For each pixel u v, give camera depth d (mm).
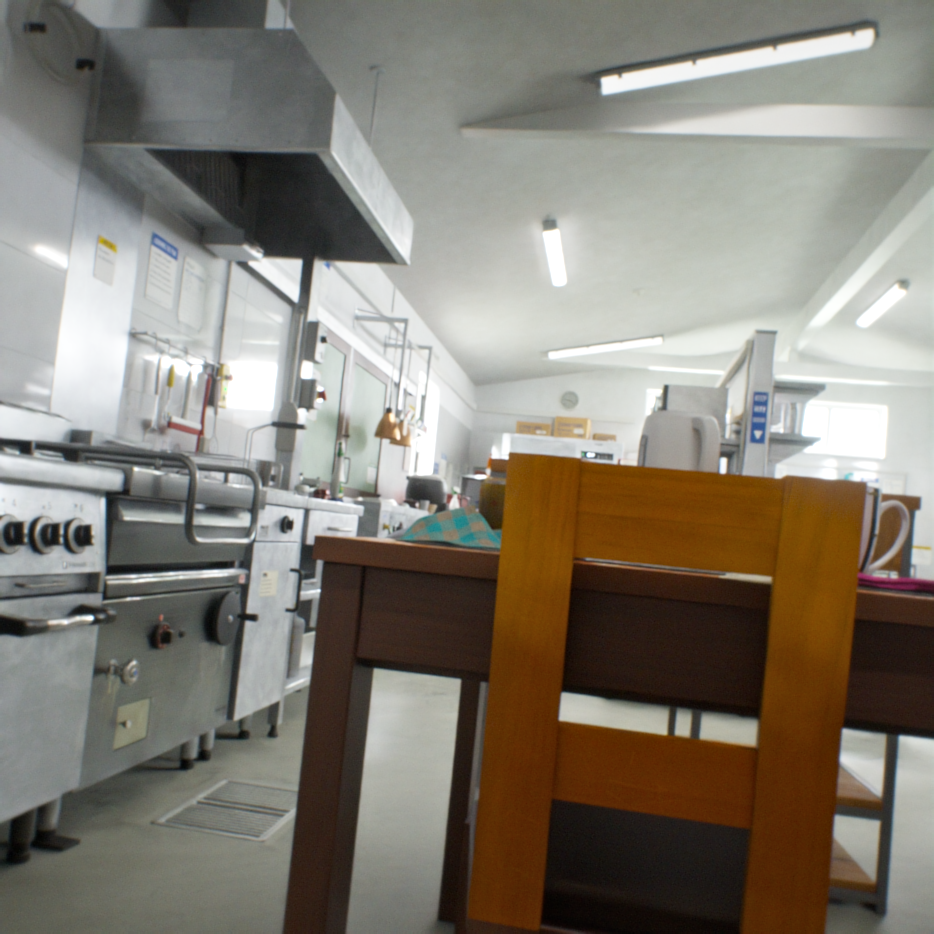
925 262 7183
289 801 2483
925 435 10507
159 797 2397
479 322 8390
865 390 10653
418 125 4535
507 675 796
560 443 10394
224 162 3769
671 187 5654
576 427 10689
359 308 6207
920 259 7156
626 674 819
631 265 7144
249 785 2592
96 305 3126
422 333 8192
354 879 1974
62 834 2065
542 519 786
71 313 2990
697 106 4397
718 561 764
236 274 4217
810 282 8164
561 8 3681
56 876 1834
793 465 10696
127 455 2188
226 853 2052
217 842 2116
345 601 860
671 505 768
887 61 4370
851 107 4277
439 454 9472
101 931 1620
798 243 7015
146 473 2035
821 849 743
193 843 2093
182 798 2409
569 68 4144
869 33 3998
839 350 10231
